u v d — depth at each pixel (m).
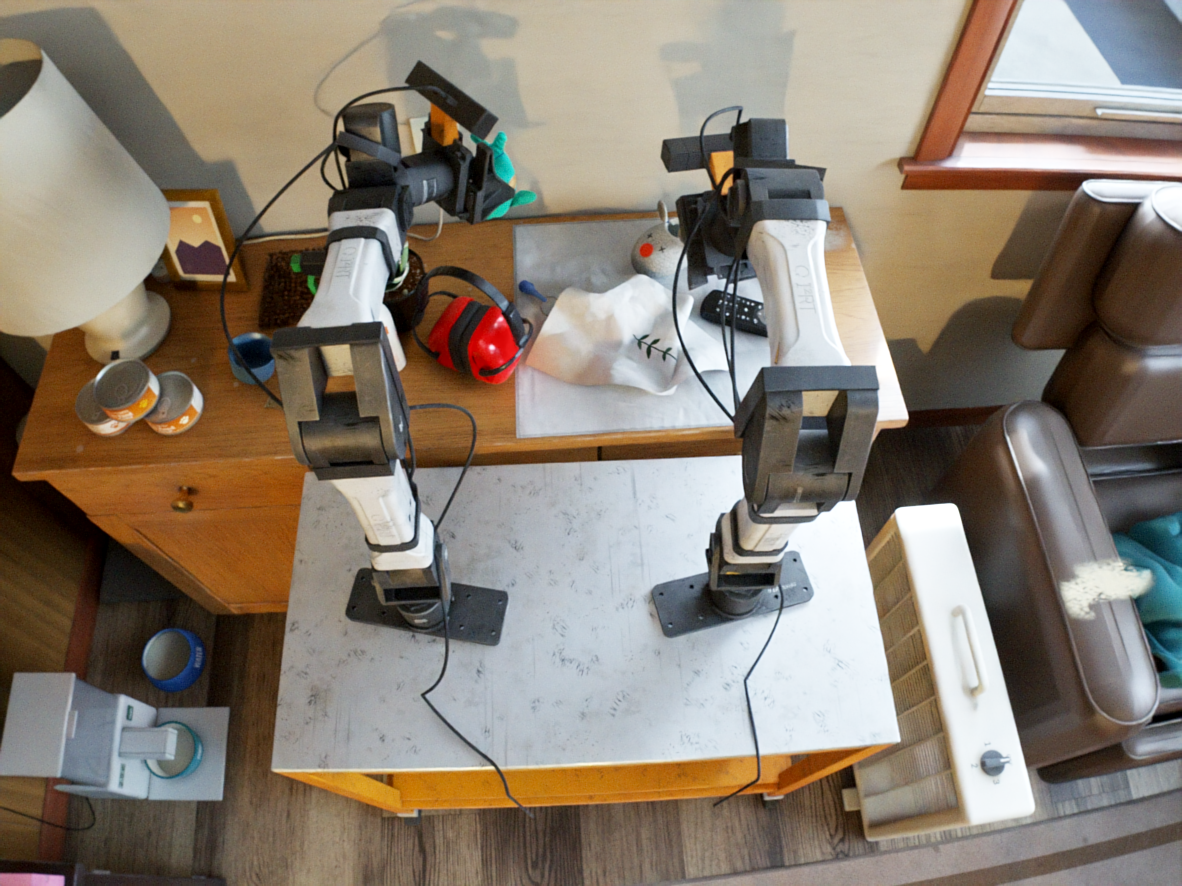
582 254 1.261
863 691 0.958
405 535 0.814
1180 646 1.223
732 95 1.128
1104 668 1.117
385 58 1.028
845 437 0.626
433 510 1.070
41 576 1.577
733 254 0.877
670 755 0.920
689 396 1.134
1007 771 1.130
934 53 1.076
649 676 0.966
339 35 0.990
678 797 1.421
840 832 1.571
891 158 1.250
